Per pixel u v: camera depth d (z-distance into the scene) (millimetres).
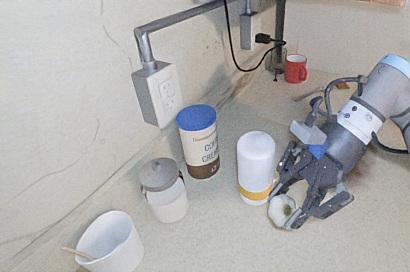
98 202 389
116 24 385
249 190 453
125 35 406
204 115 497
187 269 383
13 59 270
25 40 273
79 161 366
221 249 419
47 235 344
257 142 440
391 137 681
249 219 474
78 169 366
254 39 797
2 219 312
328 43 999
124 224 397
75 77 337
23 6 268
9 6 262
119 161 450
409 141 339
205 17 603
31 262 335
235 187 538
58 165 335
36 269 344
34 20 276
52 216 349
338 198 323
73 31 318
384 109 345
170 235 437
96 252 368
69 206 364
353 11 903
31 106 291
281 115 764
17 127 286
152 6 445
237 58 814
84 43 339
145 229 443
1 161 288
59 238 348
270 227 460
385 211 480
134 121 467
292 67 898
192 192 525
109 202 413
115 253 329
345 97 860
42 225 344
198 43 599
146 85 429
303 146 325
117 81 412
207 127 478
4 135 282
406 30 855
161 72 443
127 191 454
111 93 405
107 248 390
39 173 317
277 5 1062
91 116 376
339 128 348
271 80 960
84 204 377
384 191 525
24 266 332
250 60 886
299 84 935
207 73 665
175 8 502
